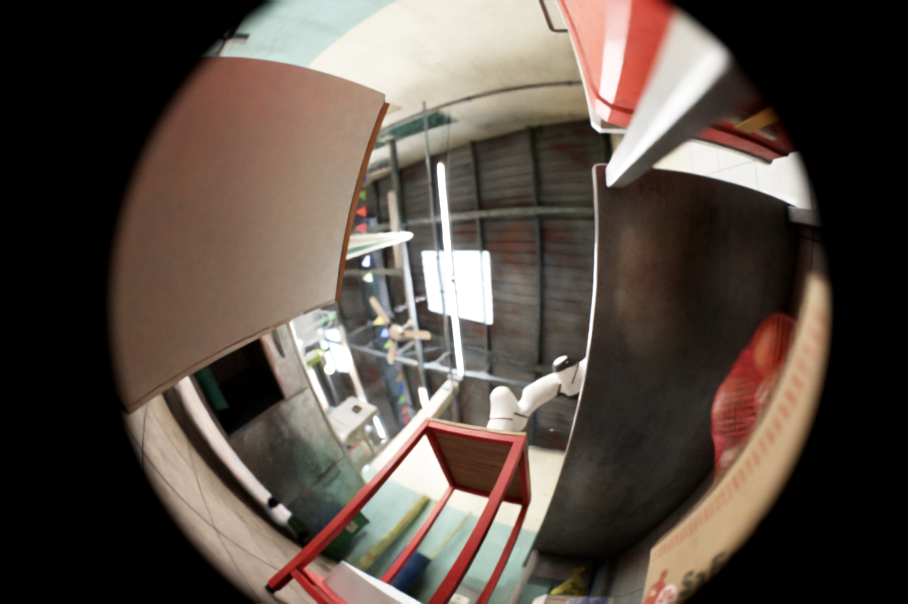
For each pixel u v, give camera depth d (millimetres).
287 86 222
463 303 5381
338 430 1663
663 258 358
